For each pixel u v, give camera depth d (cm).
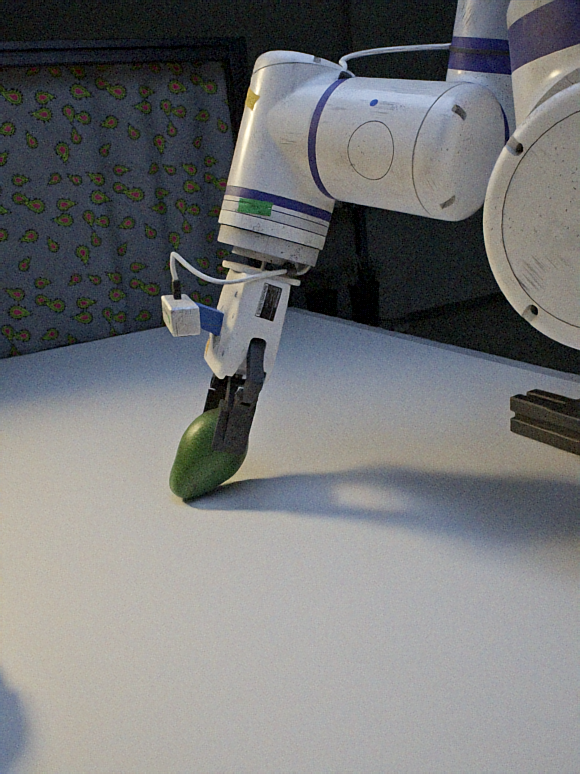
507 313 537.3
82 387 112.2
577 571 49.7
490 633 44.3
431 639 44.4
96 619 50.5
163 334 145.6
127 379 113.9
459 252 554.0
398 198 53.9
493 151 54.0
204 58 141.7
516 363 100.2
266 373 63.1
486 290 576.3
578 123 38.3
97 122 140.3
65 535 63.6
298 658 44.0
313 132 56.0
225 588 52.5
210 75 149.2
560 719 37.1
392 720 38.3
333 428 82.3
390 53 486.6
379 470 69.7
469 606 47.2
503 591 48.4
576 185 39.3
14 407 105.4
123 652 46.5
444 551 54.1
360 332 128.0
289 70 57.9
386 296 517.5
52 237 141.4
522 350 435.2
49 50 129.0
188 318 60.5
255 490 68.3
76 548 61.0
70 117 137.2
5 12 370.0
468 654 42.7
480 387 90.8
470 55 59.3
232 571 54.7
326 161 56.0
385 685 40.9
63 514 67.8
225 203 62.5
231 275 65.3
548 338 455.5
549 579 49.2
